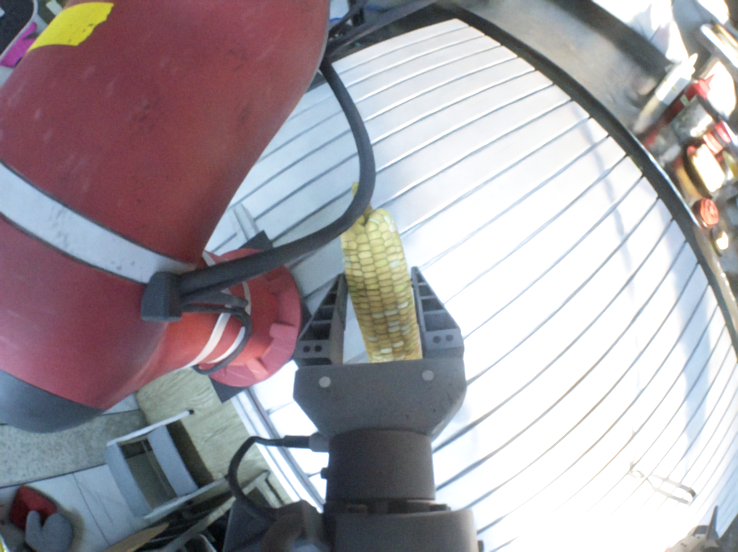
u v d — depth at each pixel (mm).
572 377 354
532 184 432
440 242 429
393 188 460
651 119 421
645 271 368
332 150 493
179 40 56
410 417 115
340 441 109
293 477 345
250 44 75
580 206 412
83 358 64
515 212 425
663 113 421
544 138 451
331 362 153
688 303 336
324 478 103
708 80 253
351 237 189
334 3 1062
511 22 538
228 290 269
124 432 1071
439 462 355
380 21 124
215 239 482
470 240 424
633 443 304
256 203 487
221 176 98
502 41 592
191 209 90
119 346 79
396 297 199
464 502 333
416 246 432
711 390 280
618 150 427
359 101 522
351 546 62
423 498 90
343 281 205
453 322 156
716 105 334
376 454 99
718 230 332
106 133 51
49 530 323
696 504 212
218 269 98
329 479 101
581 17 539
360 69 544
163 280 82
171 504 858
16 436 451
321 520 71
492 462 343
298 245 119
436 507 81
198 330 226
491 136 463
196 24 57
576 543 275
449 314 160
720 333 306
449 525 70
